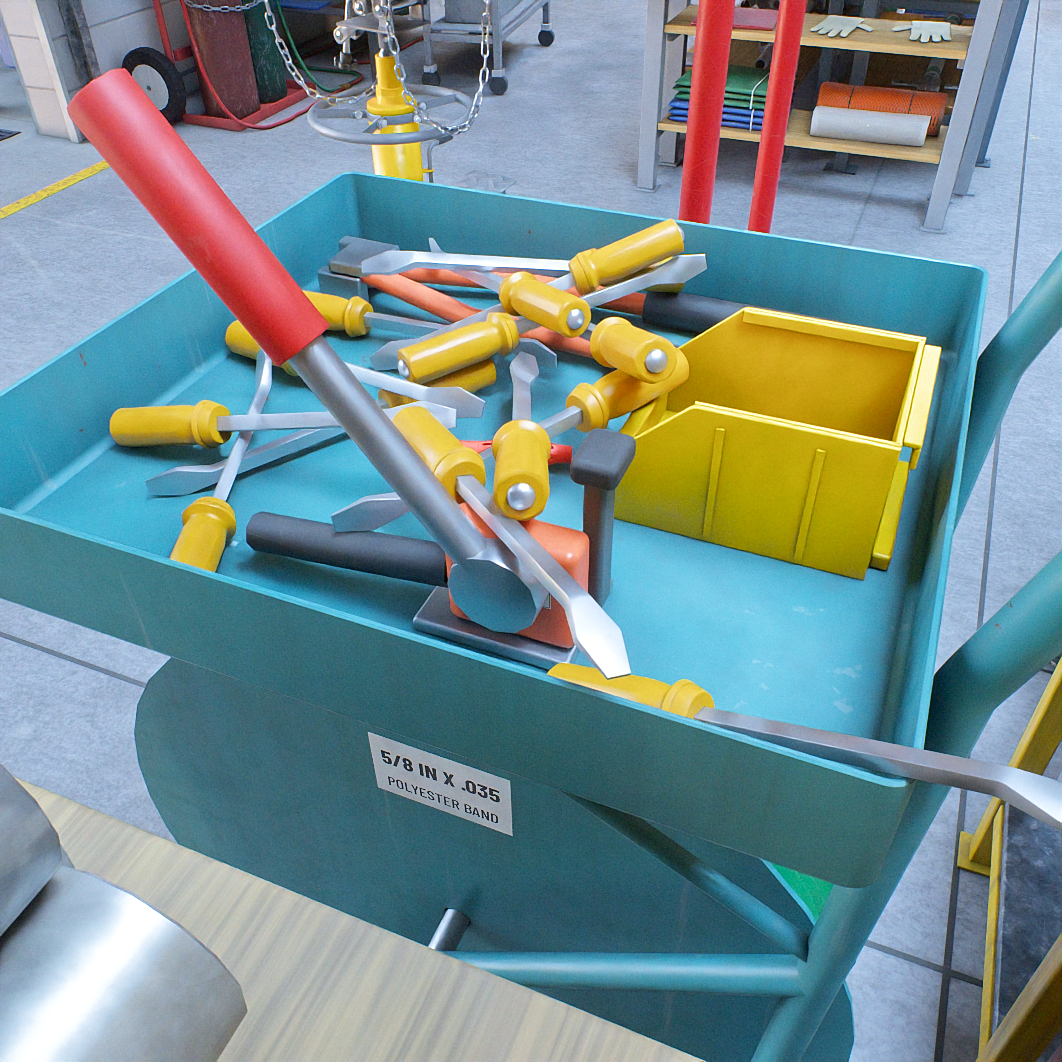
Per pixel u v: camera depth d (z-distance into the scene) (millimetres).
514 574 378
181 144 330
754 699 407
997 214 2811
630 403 495
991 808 1176
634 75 3913
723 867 566
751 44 3423
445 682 361
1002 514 1767
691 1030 704
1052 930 1015
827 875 342
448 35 3637
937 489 499
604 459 374
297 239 676
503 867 666
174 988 163
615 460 374
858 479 429
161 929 165
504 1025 234
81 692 1464
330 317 634
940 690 360
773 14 2725
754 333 519
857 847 326
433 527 378
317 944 249
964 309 600
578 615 328
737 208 2861
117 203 2932
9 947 159
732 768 327
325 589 461
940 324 611
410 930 788
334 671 385
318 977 243
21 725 1417
